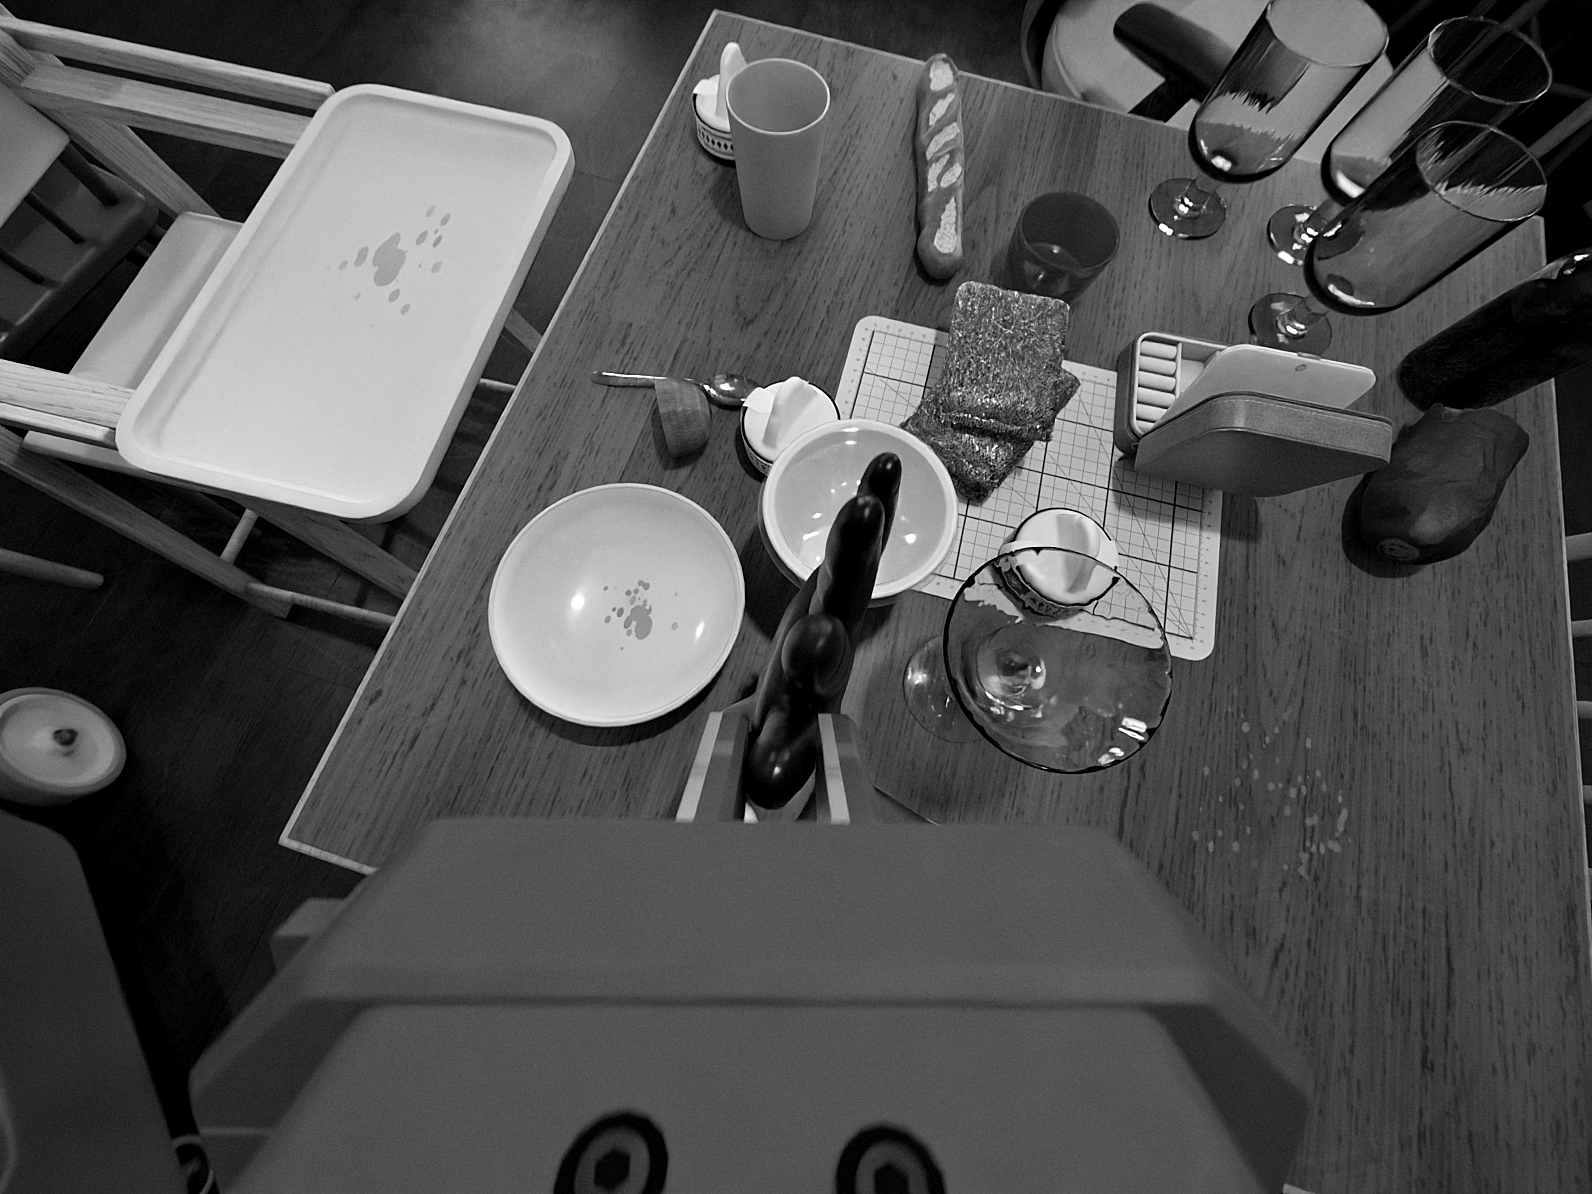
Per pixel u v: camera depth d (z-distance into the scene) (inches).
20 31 21.80
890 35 65.00
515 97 60.68
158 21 62.14
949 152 20.20
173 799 41.16
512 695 15.68
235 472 17.61
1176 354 18.40
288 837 14.56
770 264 19.93
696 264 19.83
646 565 16.33
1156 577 17.08
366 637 44.73
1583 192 61.60
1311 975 14.41
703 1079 2.06
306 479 17.65
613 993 2.32
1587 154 63.18
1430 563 16.24
